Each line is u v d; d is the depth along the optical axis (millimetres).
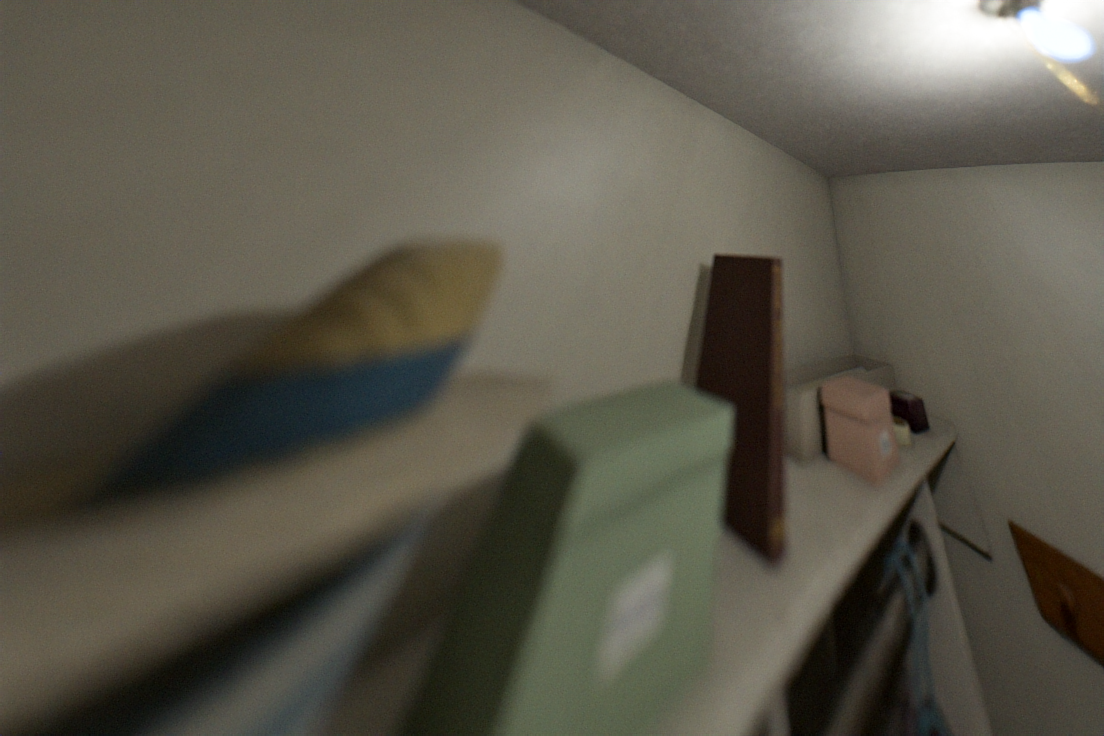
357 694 350
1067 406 899
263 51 422
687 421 396
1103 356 910
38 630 182
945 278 1154
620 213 667
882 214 1401
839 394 704
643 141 787
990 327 1033
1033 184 1172
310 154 413
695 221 819
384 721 332
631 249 657
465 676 299
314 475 231
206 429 238
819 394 743
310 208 401
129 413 326
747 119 1118
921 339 1104
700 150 943
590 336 552
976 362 1012
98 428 320
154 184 357
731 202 962
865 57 747
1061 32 454
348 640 239
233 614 202
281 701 217
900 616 582
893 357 1120
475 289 313
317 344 261
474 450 250
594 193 640
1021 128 982
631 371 583
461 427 275
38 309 320
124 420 325
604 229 629
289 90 422
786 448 665
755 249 965
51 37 361
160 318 341
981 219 1193
